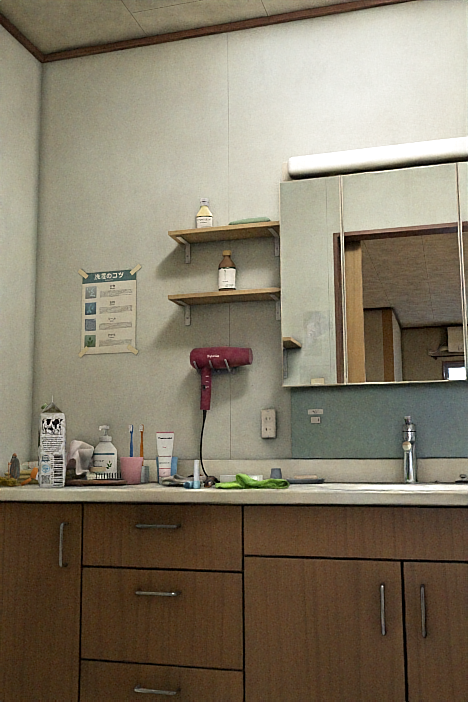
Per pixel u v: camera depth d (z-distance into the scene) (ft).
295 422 8.052
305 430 8.011
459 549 5.872
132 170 9.041
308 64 8.587
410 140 8.143
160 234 8.828
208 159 8.781
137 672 6.462
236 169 8.666
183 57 9.048
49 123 9.456
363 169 7.770
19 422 8.735
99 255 9.016
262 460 8.081
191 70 8.995
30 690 6.713
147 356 8.672
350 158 7.741
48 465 7.084
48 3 8.469
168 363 8.588
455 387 7.641
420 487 7.218
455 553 5.876
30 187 9.204
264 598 6.243
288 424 8.110
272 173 8.537
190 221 8.742
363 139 8.291
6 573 6.928
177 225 8.782
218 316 8.494
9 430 8.530
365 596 6.021
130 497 6.645
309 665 6.073
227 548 6.384
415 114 8.165
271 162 8.557
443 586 5.869
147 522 6.613
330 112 8.438
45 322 9.102
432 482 7.568
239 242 8.539
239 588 6.311
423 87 8.179
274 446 8.122
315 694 6.030
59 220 9.233
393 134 8.204
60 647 6.687
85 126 9.304
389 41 8.354
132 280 8.839
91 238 9.076
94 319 8.911
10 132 8.830
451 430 7.598
